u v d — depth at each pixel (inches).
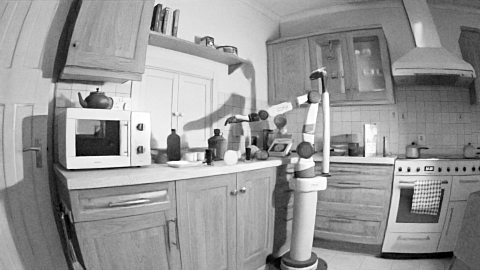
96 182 32.50
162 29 60.54
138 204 39.95
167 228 44.11
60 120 40.43
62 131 37.72
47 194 38.66
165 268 43.09
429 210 53.81
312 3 97.54
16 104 32.05
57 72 44.25
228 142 90.51
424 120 74.68
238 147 94.64
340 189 78.22
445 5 56.50
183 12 73.58
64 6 37.95
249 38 100.24
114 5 43.05
